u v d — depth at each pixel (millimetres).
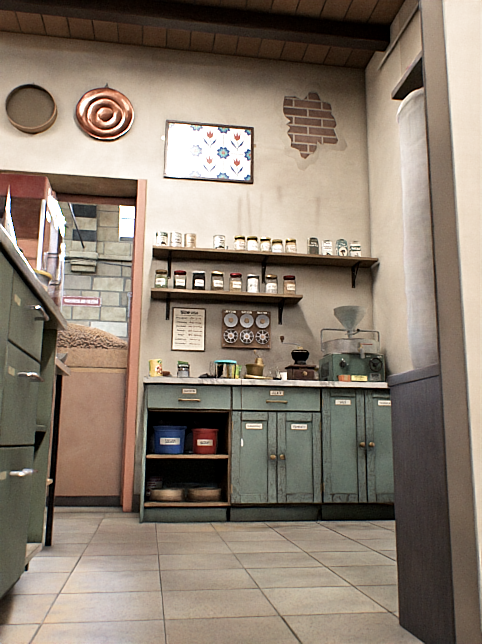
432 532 1345
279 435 3499
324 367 3951
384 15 4126
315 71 4653
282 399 3543
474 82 1305
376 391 3639
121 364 4375
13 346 1382
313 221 4412
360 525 3316
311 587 1888
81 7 3902
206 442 3536
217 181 4358
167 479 3902
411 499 1458
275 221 4367
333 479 3503
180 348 4080
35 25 4260
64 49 4372
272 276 4118
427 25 1416
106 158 4263
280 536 2902
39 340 1698
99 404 4293
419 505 1414
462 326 1202
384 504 3536
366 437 3575
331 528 3190
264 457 3467
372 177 4462
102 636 1396
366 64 4662
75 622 1503
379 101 4380
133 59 4440
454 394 1223
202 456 3434
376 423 3606
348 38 4169
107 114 4320
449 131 1288
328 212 4444
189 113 4426
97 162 4247
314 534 2976
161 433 3496
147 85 4417
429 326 1445
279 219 4375
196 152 4369
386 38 4211
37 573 2047
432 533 1345
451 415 1232
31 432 1634
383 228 4207
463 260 1220
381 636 1415
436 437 1344
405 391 1516
